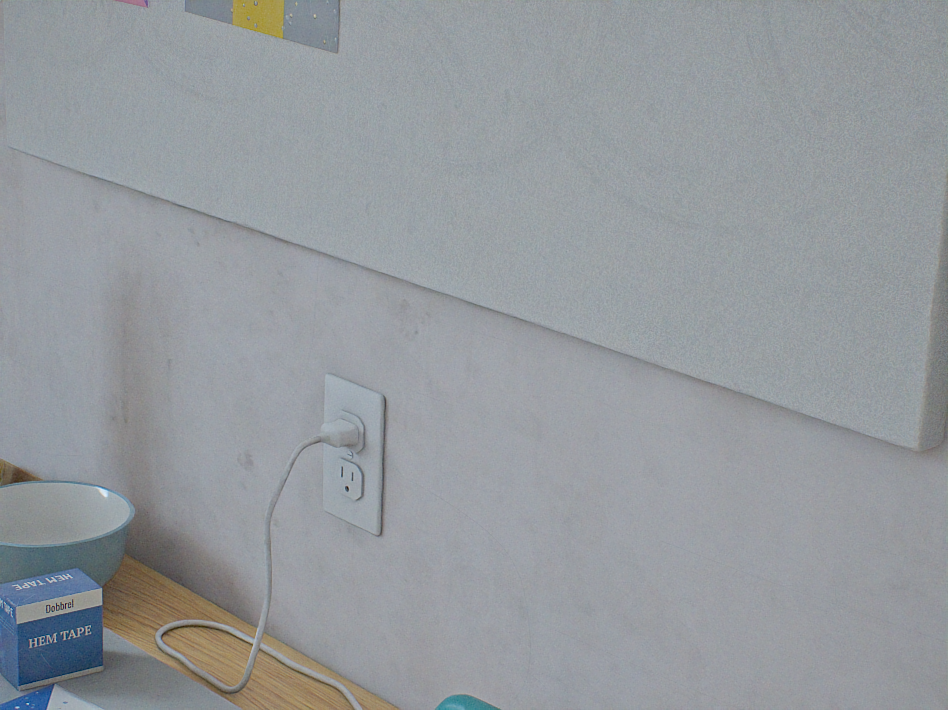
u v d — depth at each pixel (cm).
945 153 107.1
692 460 128.4
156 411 175.2
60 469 189.6
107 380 180.4
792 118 114.3
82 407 184.5
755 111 116.2
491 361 141.2
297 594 163.9
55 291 184.6
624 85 123.6
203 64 156.4
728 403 125.3
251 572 168.4
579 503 137.0
